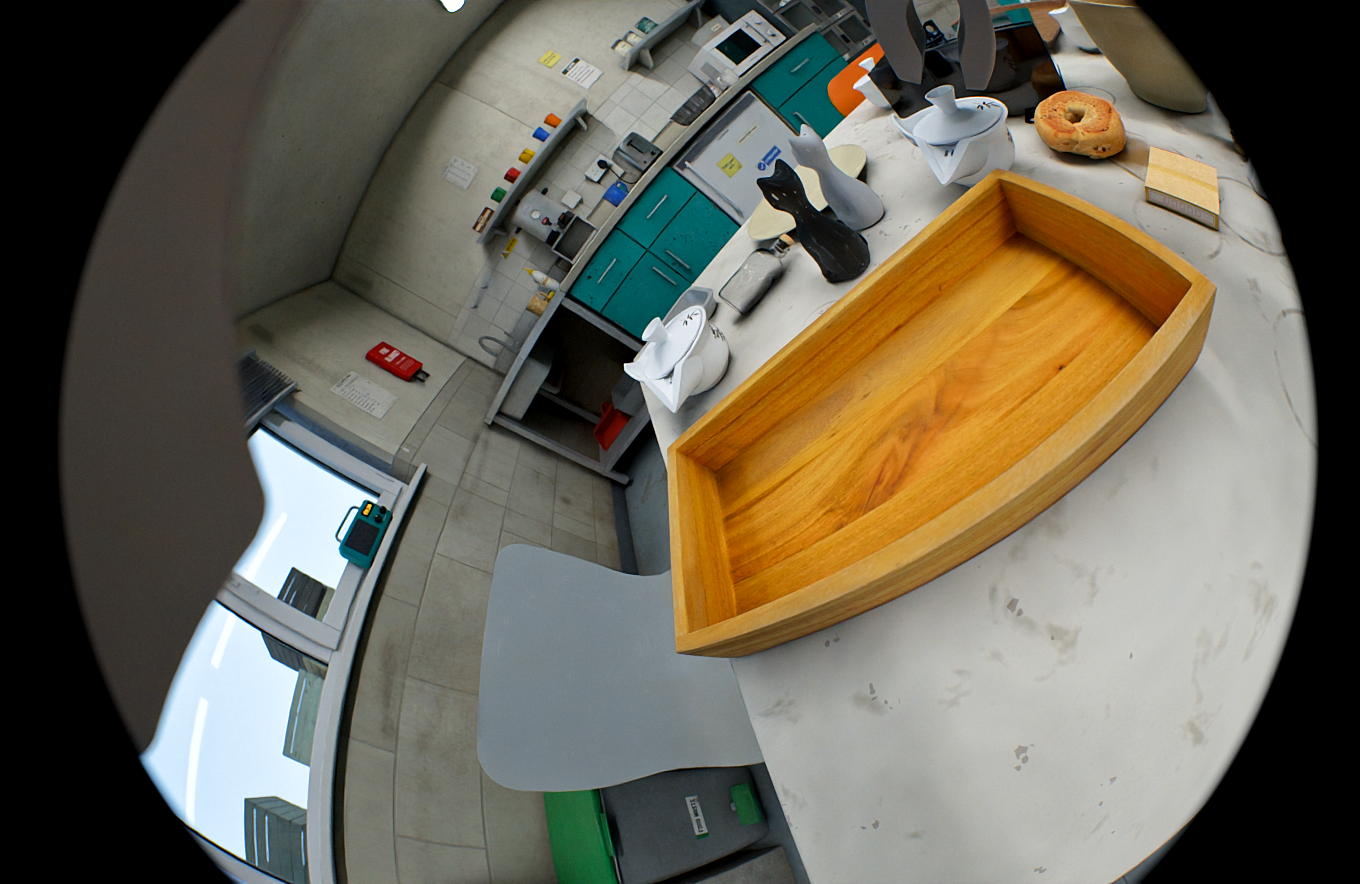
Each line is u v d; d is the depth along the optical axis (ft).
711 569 0.700
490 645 1.469
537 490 5.269
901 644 0.429
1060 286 0.357
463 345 6.382
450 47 2.667
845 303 0.607
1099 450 0.236
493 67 3.416
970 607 0.373
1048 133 0.331
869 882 0.204
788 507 0.692
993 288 0.479
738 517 0.790
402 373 4.612
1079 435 0.225
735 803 1.962
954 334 0.530
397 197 4.301
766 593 0.637
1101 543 0.244
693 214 4.429
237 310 2.132
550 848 1.530
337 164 2.663
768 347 1.047
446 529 3.569
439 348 6.035
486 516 4.174
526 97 4.022
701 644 0.525
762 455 0.818
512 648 1.526
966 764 0.249
